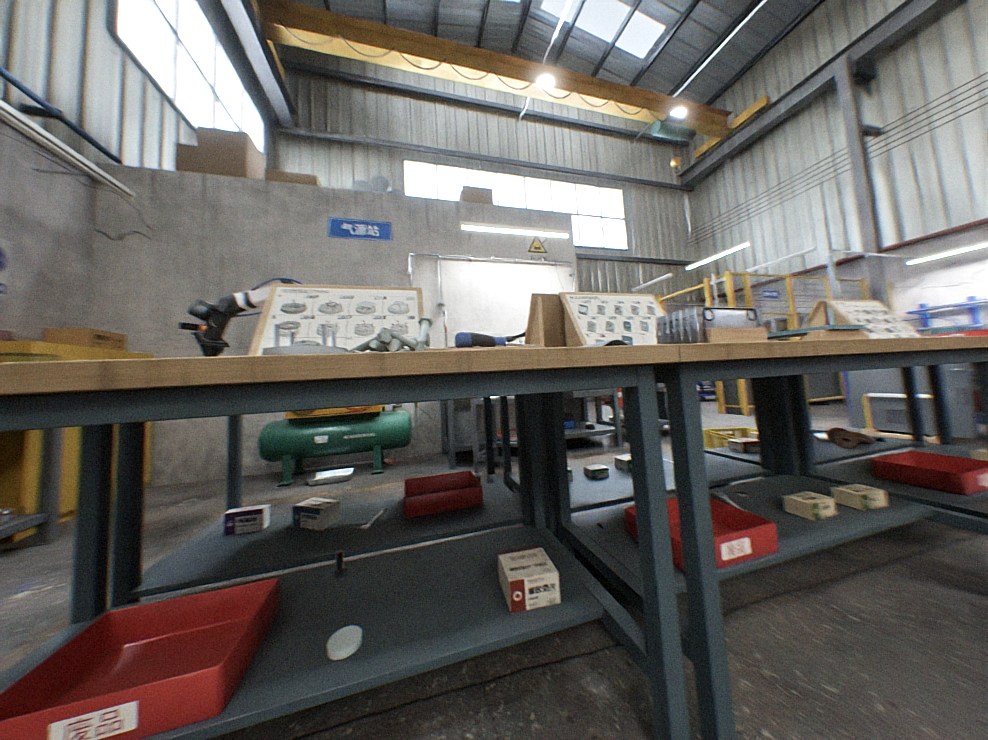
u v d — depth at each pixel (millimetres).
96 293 2549
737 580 1052
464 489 1259
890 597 941
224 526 1131
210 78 4331
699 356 567
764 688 698
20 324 2061
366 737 644
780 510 1087
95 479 756
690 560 580
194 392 381
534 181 7987
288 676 560
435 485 1454
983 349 899
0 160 1987
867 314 1654
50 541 1619
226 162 3073
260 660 596
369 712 693
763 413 1520
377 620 681
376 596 759
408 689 740
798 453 1468
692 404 590
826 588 993
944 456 1348
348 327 910
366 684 547
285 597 773
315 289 969
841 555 1156
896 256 5077
